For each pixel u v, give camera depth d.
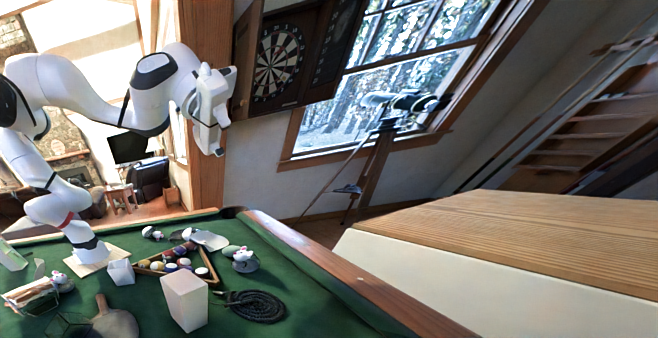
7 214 3.592
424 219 0.669
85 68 4.756
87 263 0.868
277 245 0.669
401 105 1.099
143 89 0.419
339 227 1.944
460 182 1.723
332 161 1.673
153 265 0.692
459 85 1.341
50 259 1.016
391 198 1.951
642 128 1.026
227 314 0.500
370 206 2.009
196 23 1.049
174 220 1.080
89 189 5.102
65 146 5.784
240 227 0.919
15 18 3.977
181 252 0.763
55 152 5.846
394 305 0.393
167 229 1.068
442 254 0.549
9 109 0.471
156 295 0.615
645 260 0.400
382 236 0.661
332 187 1.866
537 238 0.503
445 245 0.549
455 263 0.534
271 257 0.673
